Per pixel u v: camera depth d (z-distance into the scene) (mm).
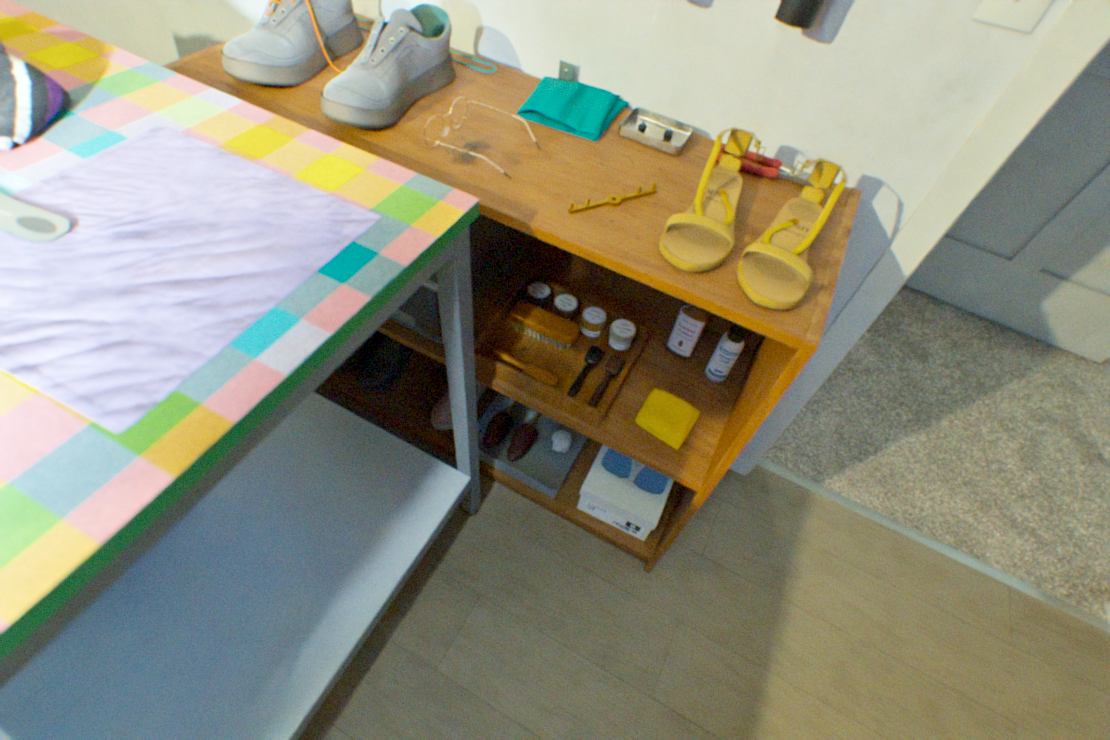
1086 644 1322
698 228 729
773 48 794
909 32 712
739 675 1200
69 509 387
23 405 433
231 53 814
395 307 608
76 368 457
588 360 1066
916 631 1297
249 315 511
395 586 1028
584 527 1358
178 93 733
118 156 636
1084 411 1789
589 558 1328
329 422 1223
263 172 646
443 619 1210
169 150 653
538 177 786
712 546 1377
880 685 1216
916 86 747
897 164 821
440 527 1131
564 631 1220
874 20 720
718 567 1345
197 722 869
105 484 401
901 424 1680
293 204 616
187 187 615
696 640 1236
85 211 574
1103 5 614
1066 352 1957
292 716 885
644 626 1243
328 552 1049
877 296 965
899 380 1793
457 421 1015
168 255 547
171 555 1018
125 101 708
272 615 972
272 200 616
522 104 914
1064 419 1759
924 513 1496
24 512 383
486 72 972
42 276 514
